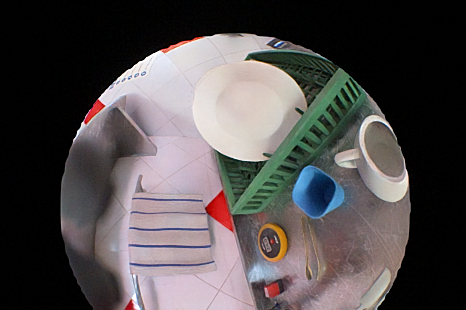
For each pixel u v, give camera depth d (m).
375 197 0.114
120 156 0.395
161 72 0.231
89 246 0.170
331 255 0.195
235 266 0.397
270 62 0.233
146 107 0.375
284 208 0.321
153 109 0.406
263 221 0.400
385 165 0.081
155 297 0.244
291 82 0.139
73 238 0.089
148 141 0.413
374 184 0.086
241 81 0.172
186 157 0.558
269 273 0.367
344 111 0.116
